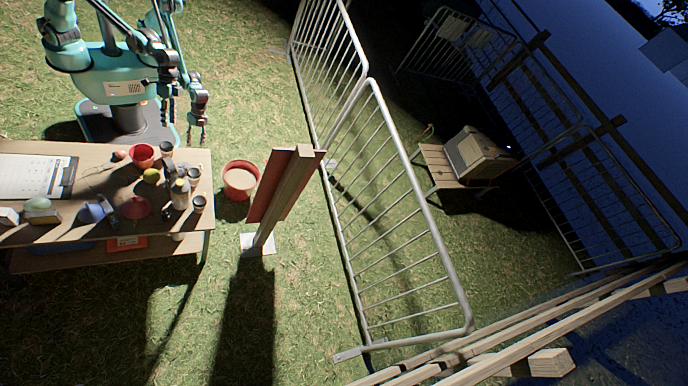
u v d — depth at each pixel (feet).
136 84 5.178
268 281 6.617
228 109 8.574
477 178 10.376
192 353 5.373
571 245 13.205
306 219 7.865
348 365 6.461
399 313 7.664
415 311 7.907
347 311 7.039
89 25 7.897
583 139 13.848
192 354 5.366
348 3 10.177
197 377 5.235
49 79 6.708
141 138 6.180
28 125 6.073
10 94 6.215
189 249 5.694
